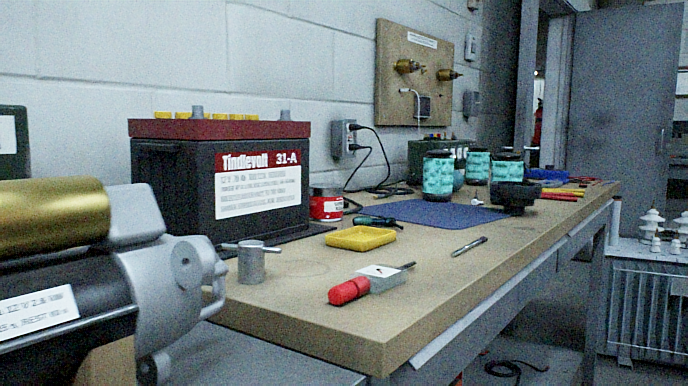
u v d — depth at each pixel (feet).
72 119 2.844
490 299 2.512
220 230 2.545
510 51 9.166
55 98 2.759
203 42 3.543
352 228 2.964
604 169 13.278
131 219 1.207
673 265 7.557
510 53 9.174
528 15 7.422
